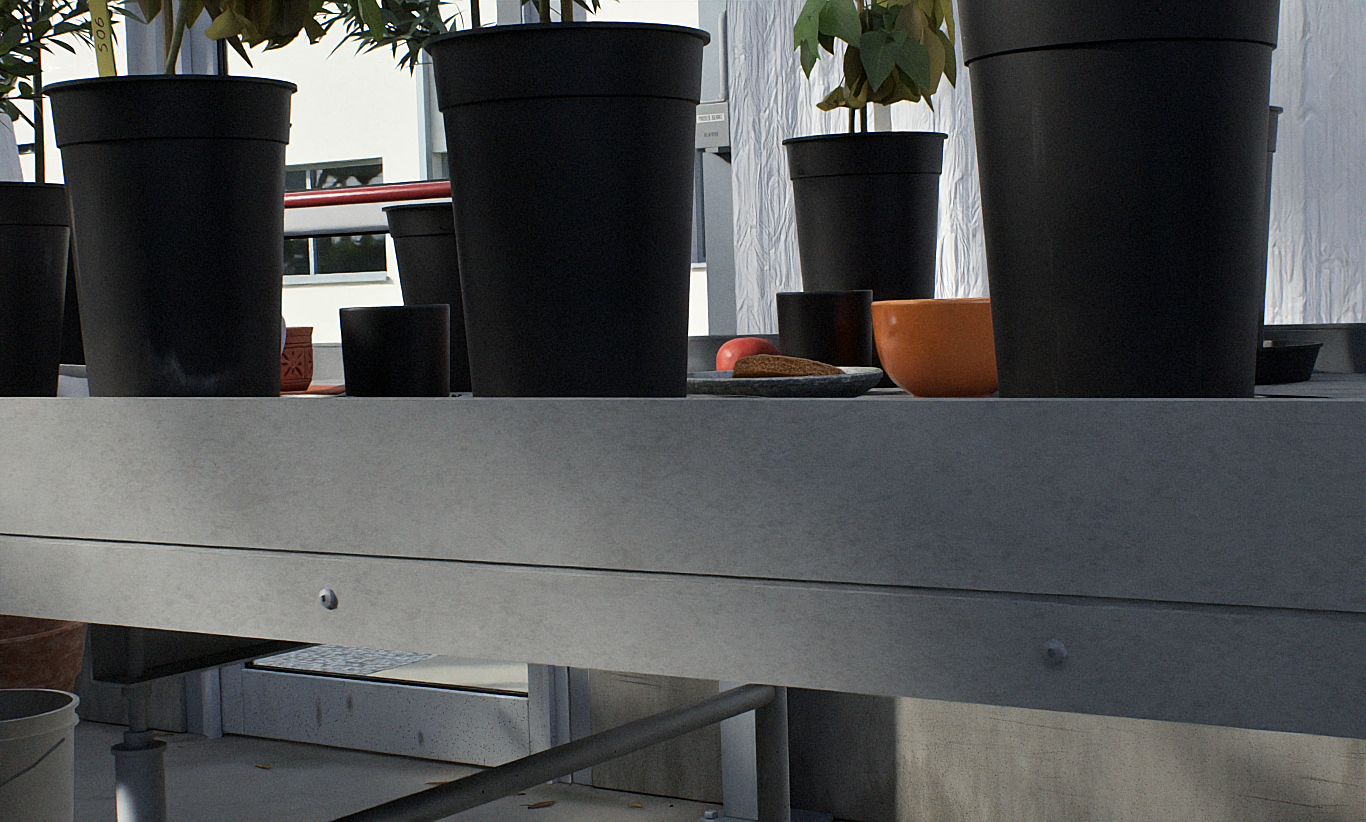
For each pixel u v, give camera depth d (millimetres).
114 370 1290
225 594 1106
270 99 1304
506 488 994
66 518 1174
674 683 3495
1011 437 844
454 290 2092
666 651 948
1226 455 795
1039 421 837
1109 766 3065
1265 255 1797
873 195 1927
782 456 906
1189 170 925
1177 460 806
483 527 1004
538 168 1092
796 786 3372
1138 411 813
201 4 1394
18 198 1537
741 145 3165
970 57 975
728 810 3329
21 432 1192
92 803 3620
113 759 3970
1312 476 777
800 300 1775
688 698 3481
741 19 3151
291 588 1079
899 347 1665
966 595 863
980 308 1640
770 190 3161
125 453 1143
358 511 1049
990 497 851
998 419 847
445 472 1015
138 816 1396
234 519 1099
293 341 1830
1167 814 3019
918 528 871
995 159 966
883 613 883
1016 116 948
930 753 3230
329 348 2604
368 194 3730
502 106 1094
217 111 1273
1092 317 937
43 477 1183
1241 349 953
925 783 3239
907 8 1923
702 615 935
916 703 3239
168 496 1126
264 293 1315
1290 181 2643
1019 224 955
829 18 1925
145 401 1132
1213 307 938
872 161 1920
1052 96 933
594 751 1822
